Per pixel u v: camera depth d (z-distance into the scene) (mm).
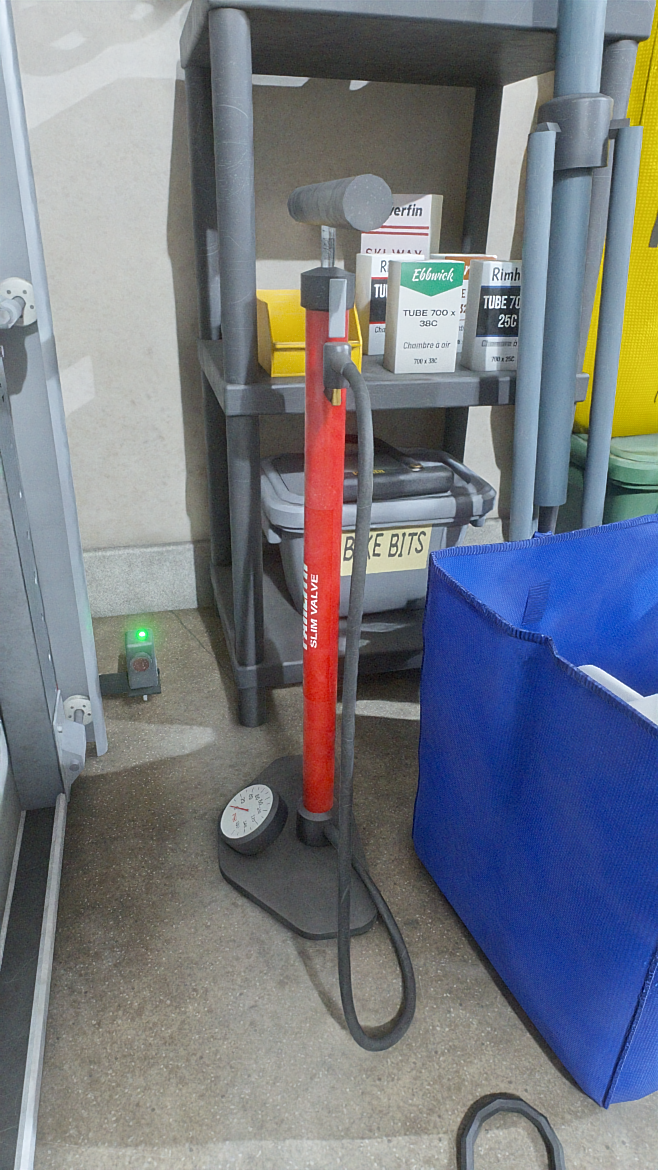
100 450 1159
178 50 956
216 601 1173
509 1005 655
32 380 752
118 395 1128
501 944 631
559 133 681
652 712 603
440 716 660
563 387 788
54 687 837
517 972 616
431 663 663
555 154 692
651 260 956
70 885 762
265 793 793
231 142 691
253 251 744
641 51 869
